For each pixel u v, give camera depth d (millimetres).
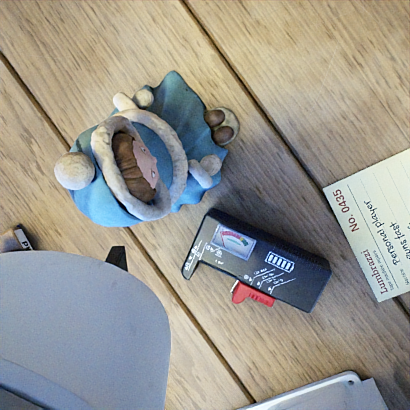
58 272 95
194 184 283
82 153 195
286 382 354
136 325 92
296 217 329
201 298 357
